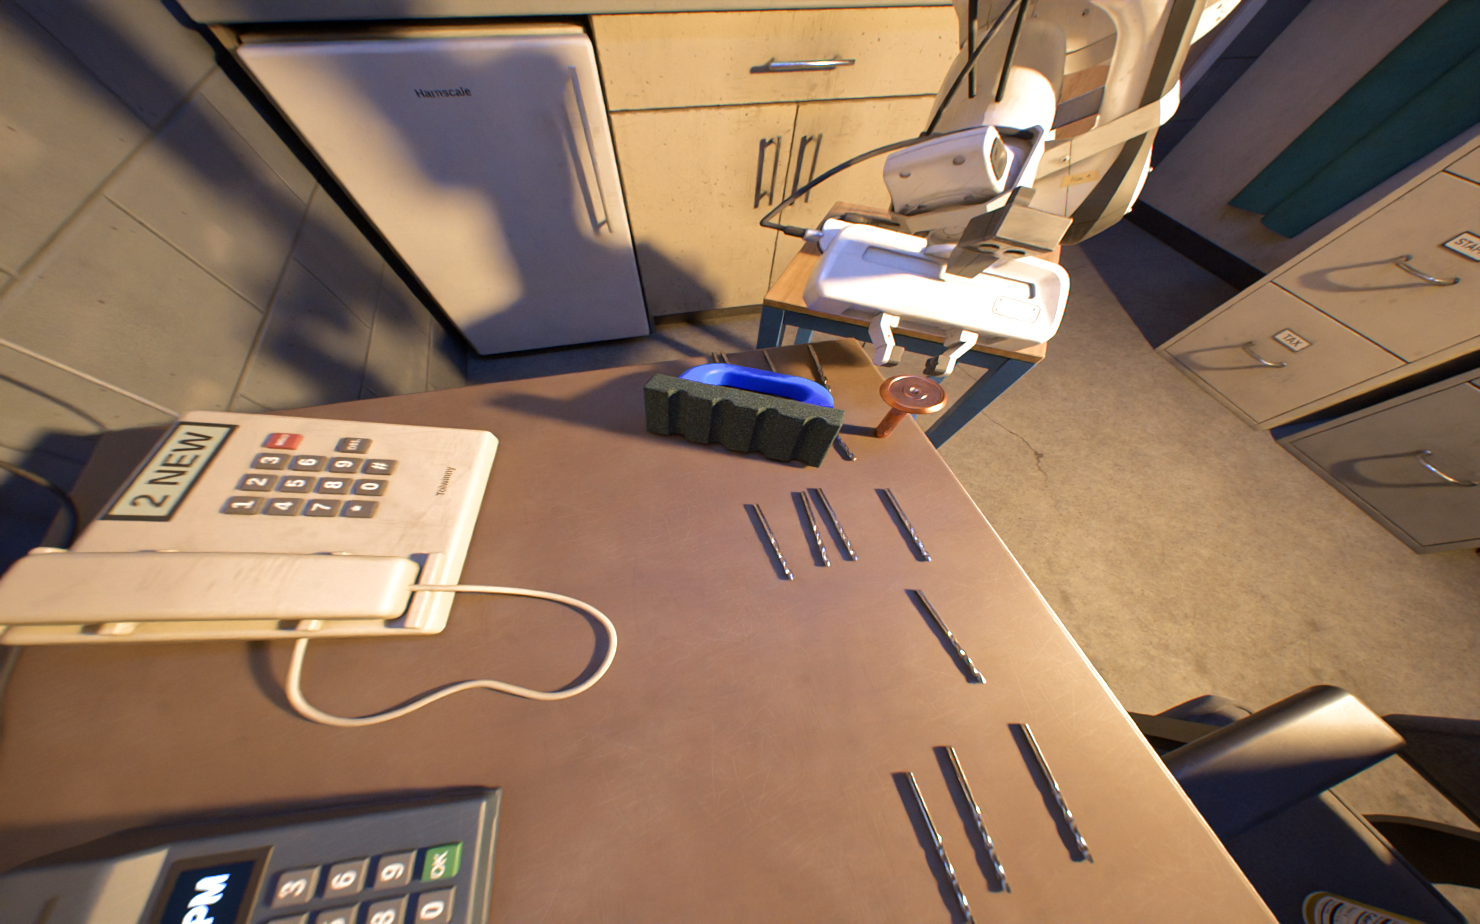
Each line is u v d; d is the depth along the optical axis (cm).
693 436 37.2
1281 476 123.9
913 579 31.9
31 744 25.4
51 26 48.5
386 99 76.1
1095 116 161.7
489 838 22.3
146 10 61.1
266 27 72.5
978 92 30.4
